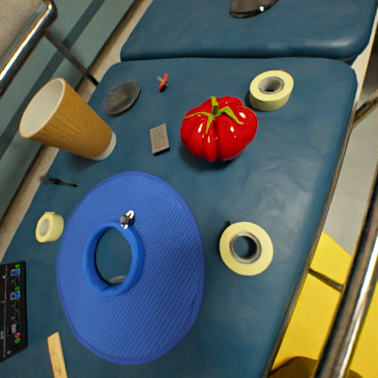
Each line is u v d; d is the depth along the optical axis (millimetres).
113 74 358
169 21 343
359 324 123
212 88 242
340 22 198
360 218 709
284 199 166
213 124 155
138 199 223
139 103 292
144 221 210
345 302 133
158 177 224
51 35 302
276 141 186
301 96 190
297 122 183
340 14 202
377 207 142
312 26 212
